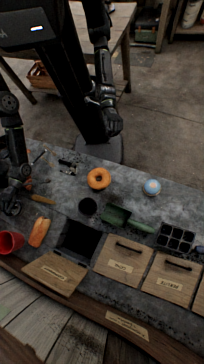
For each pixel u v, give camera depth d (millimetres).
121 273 589
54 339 387
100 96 591
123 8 1079
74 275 550
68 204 710
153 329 515
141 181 687
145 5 2028
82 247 730
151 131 1683
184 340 505
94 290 597
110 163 730
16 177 623
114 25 1049
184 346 499
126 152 1662
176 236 601
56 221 698
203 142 1562
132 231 639
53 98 2049
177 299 530
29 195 753
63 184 739
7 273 581
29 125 1983
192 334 506
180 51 1951
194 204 626
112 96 584
